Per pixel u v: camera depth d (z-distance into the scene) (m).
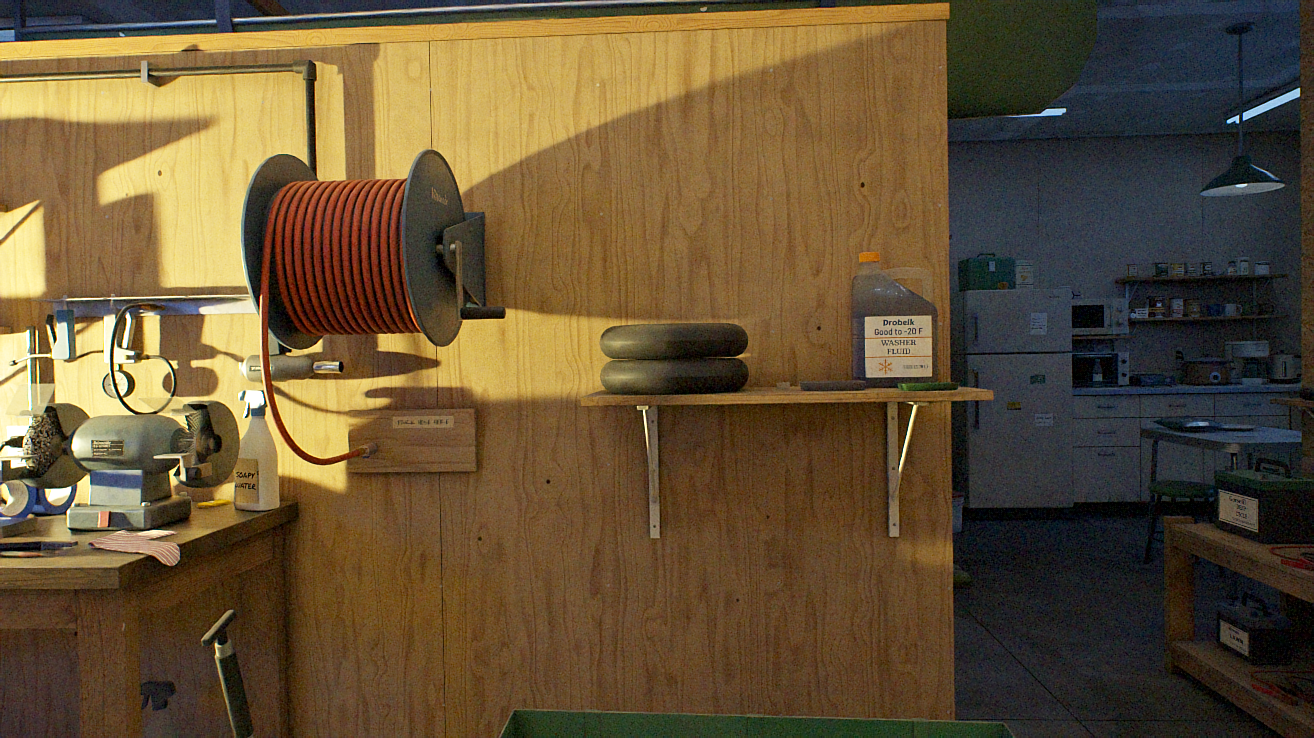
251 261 1.584
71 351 1.995
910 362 1.772
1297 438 3.963
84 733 1.470
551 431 1.990
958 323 5.882
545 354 1.987
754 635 1.972
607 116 1.968
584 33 1.964
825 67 1.937
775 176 1.949
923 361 1.772
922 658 1.951
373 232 1.599
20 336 2.061
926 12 1.918
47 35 3.274
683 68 1.956
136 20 3.866
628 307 1.974
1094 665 3.123
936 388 1.630
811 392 1.652
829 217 1.943
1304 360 3.022
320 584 2.030
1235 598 3.886
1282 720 2.444
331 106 2.005
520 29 1.972
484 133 1.985
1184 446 5.767
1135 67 4.784
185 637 2.052
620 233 1.972
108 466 1.721
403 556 2.017
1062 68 3.126
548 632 2.000
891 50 1.928
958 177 6.422
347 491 2.021
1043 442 5.691
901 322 1.771
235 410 2.033
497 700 2.010
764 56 1.945
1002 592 4.076
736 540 1.970
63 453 1.785
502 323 1.992
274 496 1.917
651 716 1.535
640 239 1.969
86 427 1.723
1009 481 5.709
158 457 1.641
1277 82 5.104
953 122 5.877
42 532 1.703
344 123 2.004
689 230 1.962
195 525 1.746
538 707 2.005
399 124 1.997
